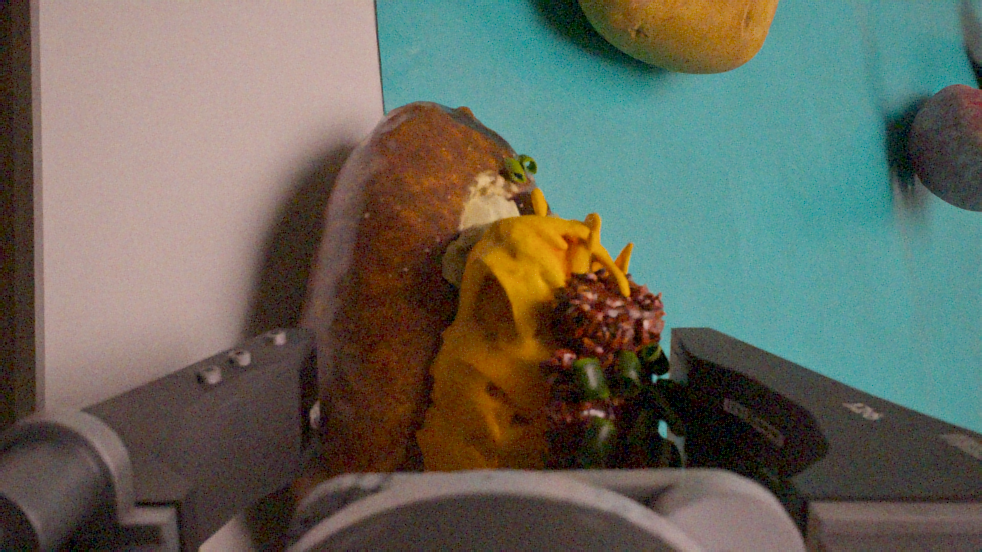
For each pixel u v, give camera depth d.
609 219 0.300
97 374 0.180
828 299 0.393
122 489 0.098
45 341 0.175
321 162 0.226
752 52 0.314
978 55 0.594
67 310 0.179
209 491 0.139
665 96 0.335
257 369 0.150
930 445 0.117
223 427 0.142
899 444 0.118
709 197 0.343
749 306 0.348
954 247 0.503
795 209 0.388
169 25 0.205
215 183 0.206
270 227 0.213
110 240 0.187
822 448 0.122
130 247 0.190
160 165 0.198
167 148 0.199
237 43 0.217
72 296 0.180
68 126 0.186
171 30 0.205
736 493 0.076
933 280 0.473
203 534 0.138
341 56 0.237
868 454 0.114
